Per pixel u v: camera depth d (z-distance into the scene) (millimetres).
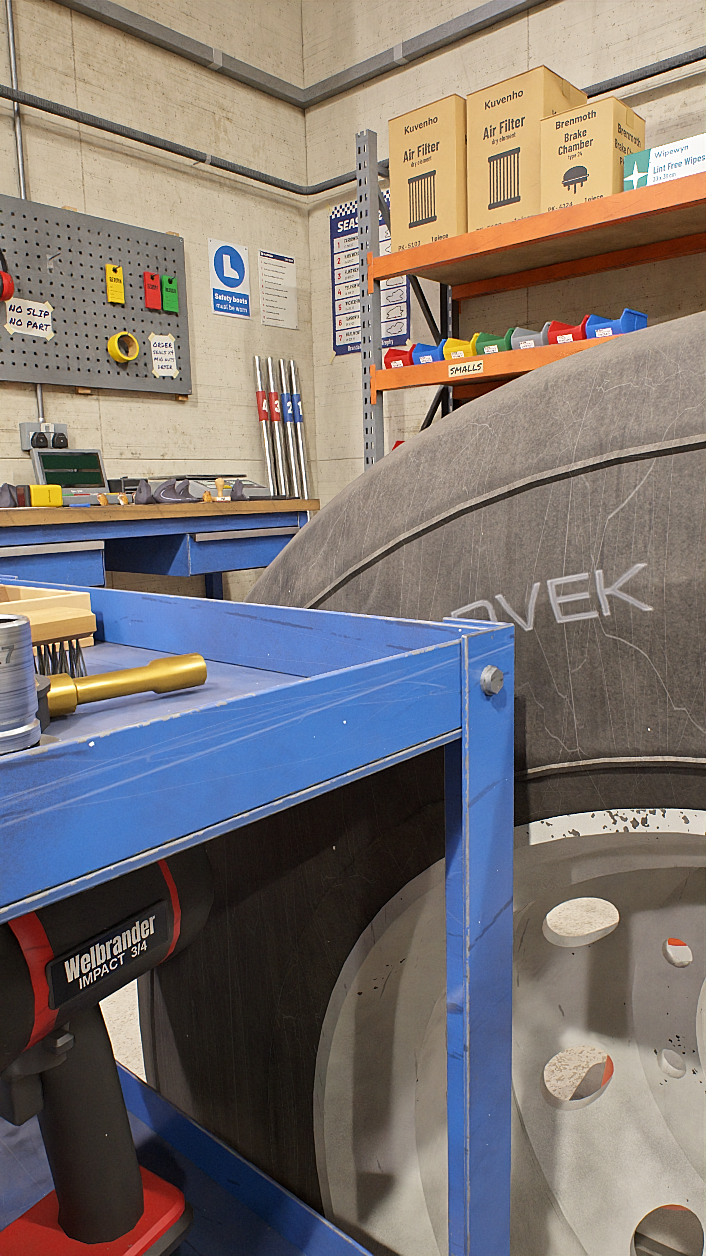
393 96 3188
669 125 2541
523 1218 654
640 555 333
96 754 205
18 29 2582
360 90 3285
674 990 694
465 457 394
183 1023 615
